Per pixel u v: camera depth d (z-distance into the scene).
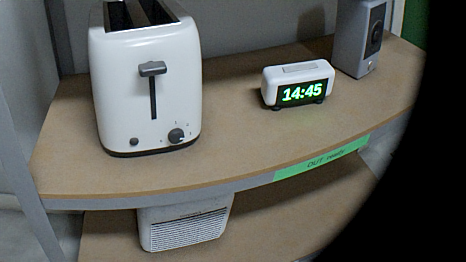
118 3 0.582
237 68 0.609
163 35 0.380
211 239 0.558
